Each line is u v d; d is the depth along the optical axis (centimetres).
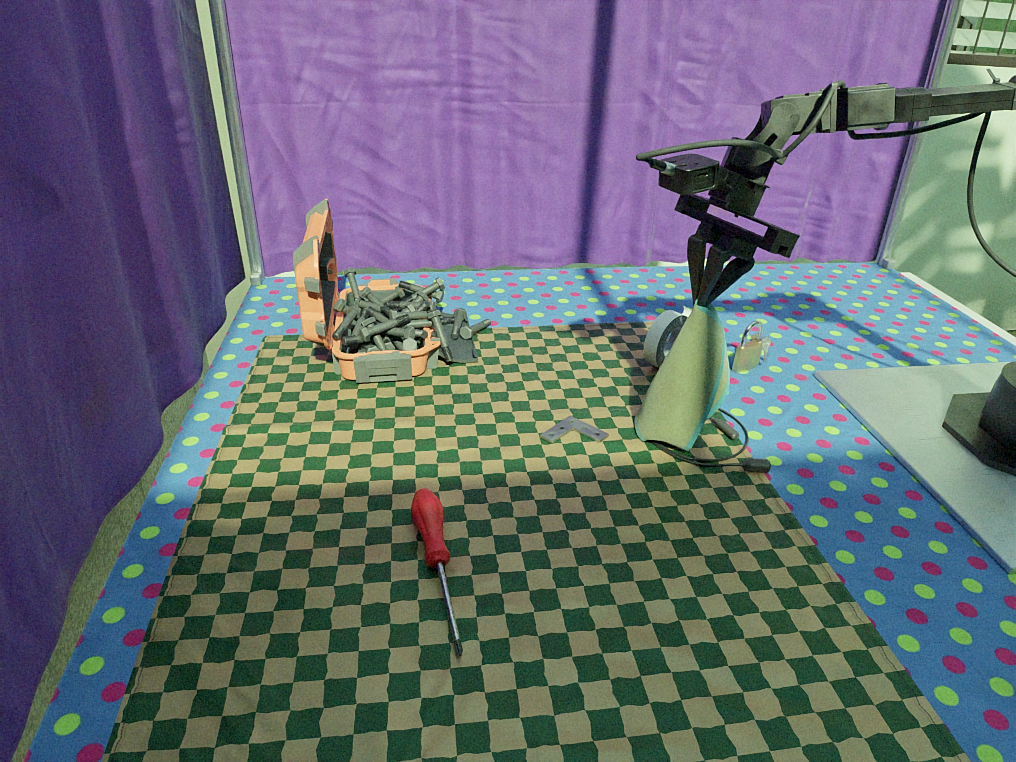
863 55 121.3
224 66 107.1
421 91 116.2
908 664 56.4
